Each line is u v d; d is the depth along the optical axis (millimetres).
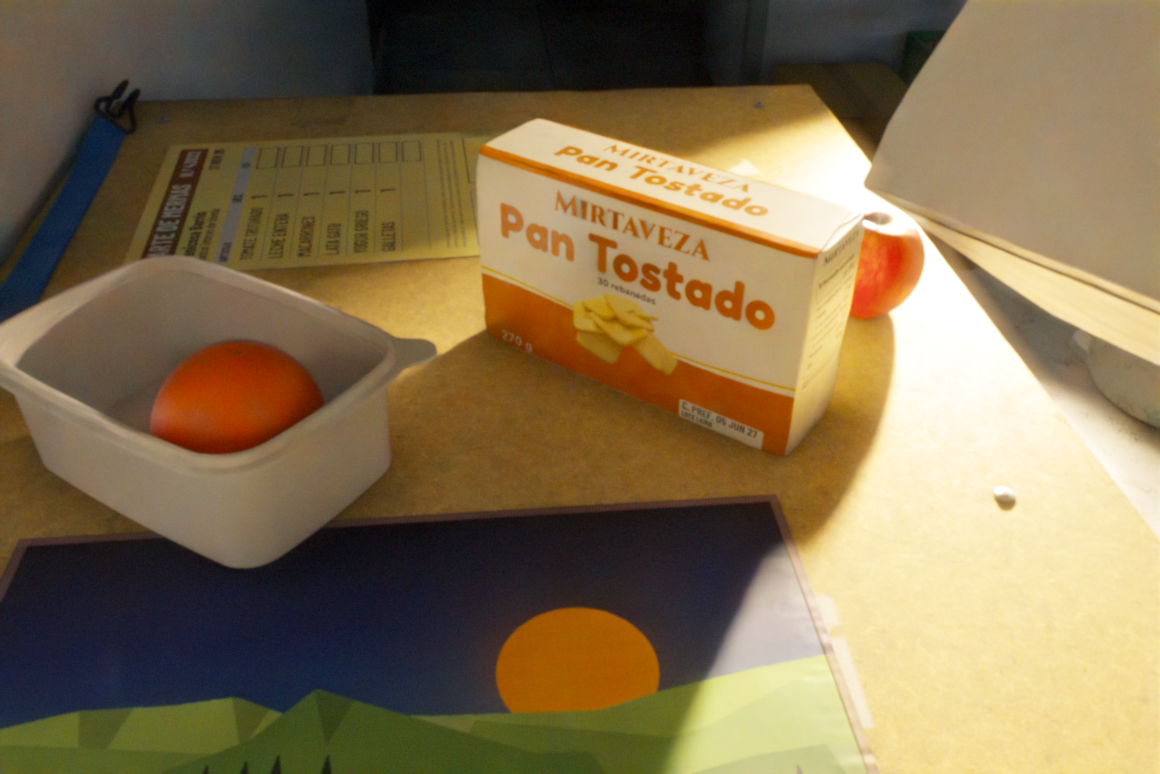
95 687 412
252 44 1502
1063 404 820
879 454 536
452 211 749
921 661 429
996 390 581
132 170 799
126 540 477
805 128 880
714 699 410
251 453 420
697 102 925
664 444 540
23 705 405
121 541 476
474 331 624
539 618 442
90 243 706
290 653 426
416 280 672
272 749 390
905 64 2794
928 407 568
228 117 886
